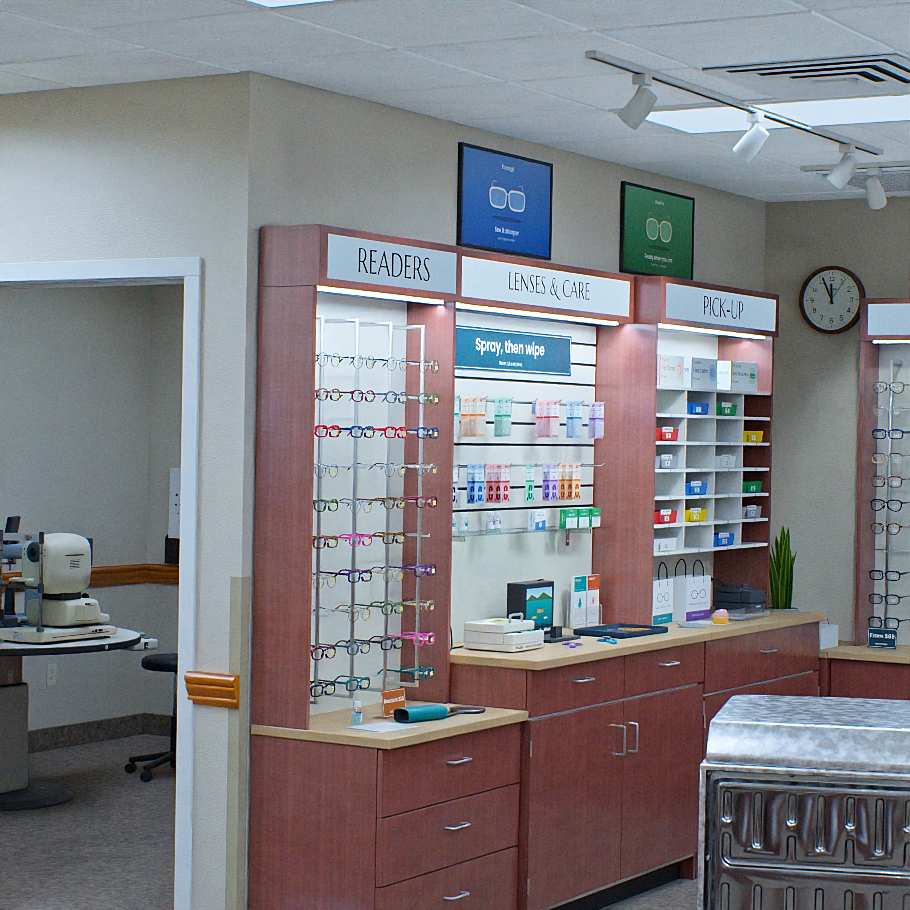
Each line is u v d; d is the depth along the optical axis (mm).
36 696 10738
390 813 6187
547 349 7833
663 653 7631
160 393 11403
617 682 7329
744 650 8237
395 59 6061
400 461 7018
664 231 8695
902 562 9230
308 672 6288
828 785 4951
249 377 6366
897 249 9275
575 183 8068
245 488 6361
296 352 6301
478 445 7455
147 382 11423
